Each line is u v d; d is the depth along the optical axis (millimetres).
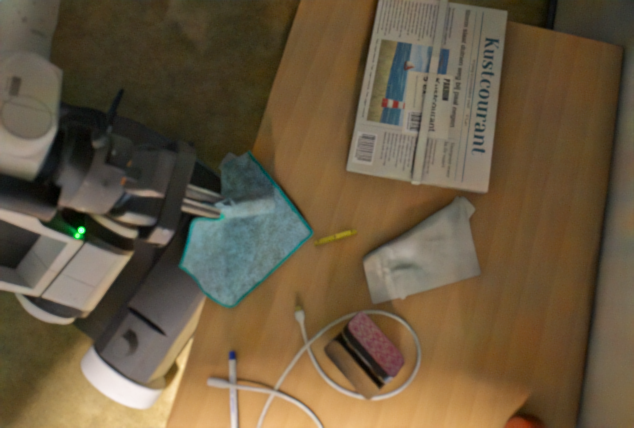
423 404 810
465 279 870
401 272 862
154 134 1521
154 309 1353
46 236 942
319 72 979
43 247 933
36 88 614
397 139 912
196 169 1492
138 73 1753
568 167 933
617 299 786
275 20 1823
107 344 1305
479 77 951
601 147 945
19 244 916
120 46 1782
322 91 968
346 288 862
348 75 979
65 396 1443
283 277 866
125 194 667
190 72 1758
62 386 1451
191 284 1375
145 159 629
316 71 980
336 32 1005
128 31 1799
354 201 907
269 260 869
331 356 811
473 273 872
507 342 841
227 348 829
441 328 846
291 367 819
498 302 860
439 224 883
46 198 597
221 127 1701
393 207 905
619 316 765
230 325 840
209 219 784
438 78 948
